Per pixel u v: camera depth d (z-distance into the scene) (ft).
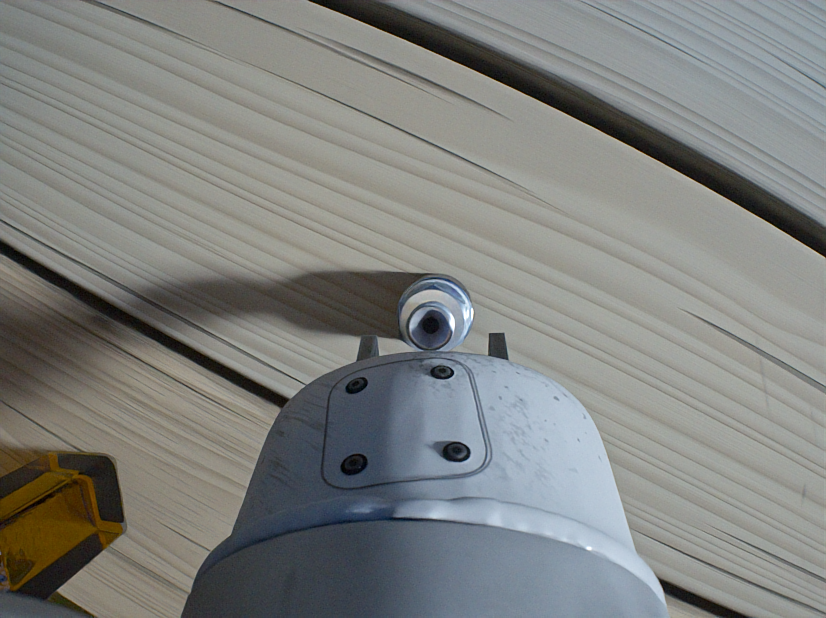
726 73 0.583
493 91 0.621
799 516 0.634
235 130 0.664
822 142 0.577
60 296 0.734
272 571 0.204
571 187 0.623
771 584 0.649
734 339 0.620
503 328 0.653
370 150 0.647
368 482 0.279
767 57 0.574
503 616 0.174
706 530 0.652
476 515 0.210
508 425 0.313
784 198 0.594
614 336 0.638
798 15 0.561
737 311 0.616
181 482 0.733
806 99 0.573
